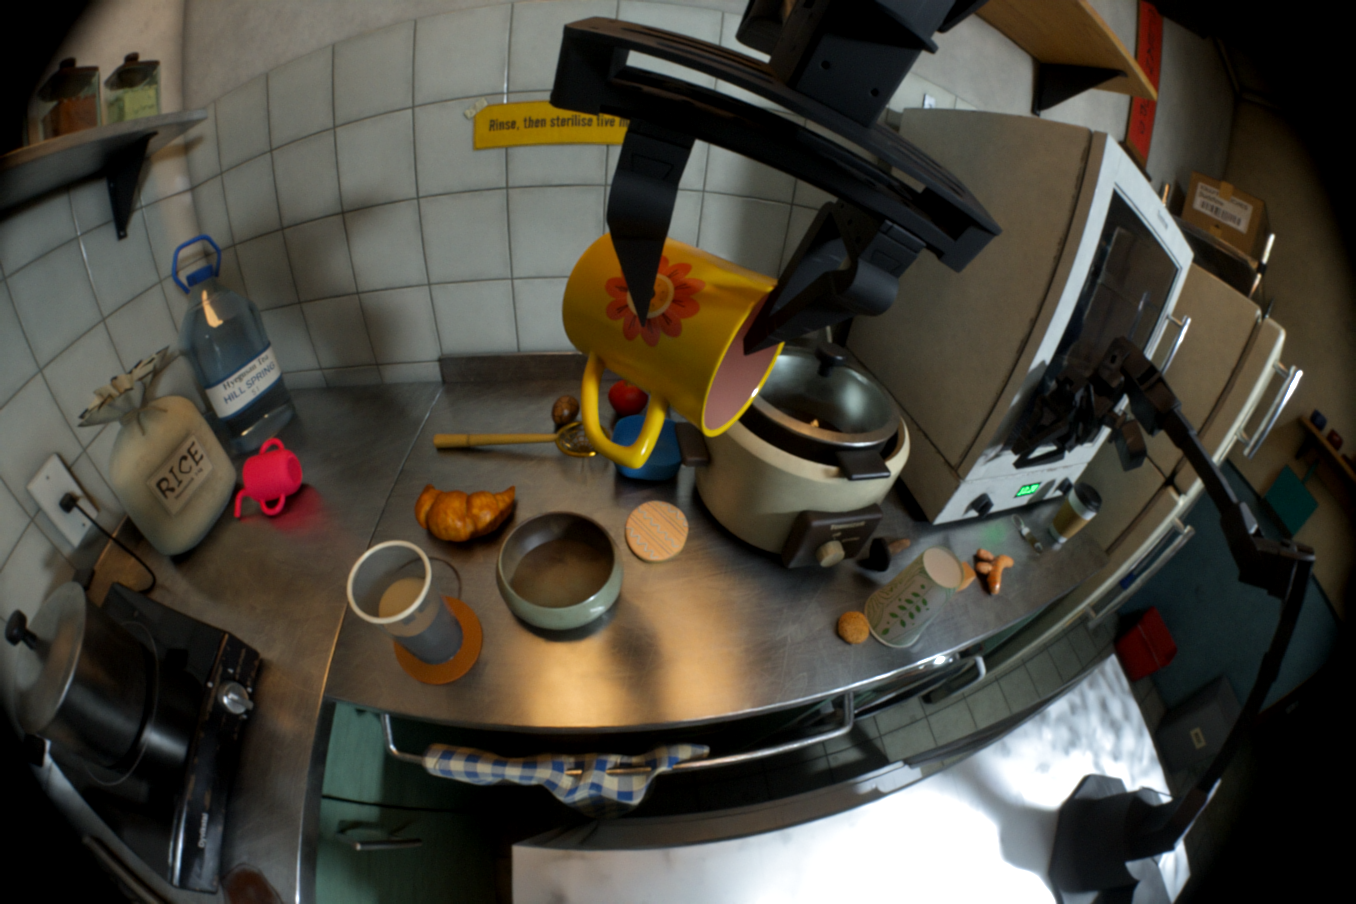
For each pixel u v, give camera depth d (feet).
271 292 1.659
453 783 1.643
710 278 0.561
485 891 1.377
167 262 1.019
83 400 0.537
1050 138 0.713
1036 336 1.010
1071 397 0.944
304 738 0.682
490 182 1.629
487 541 1.435
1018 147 0.866
